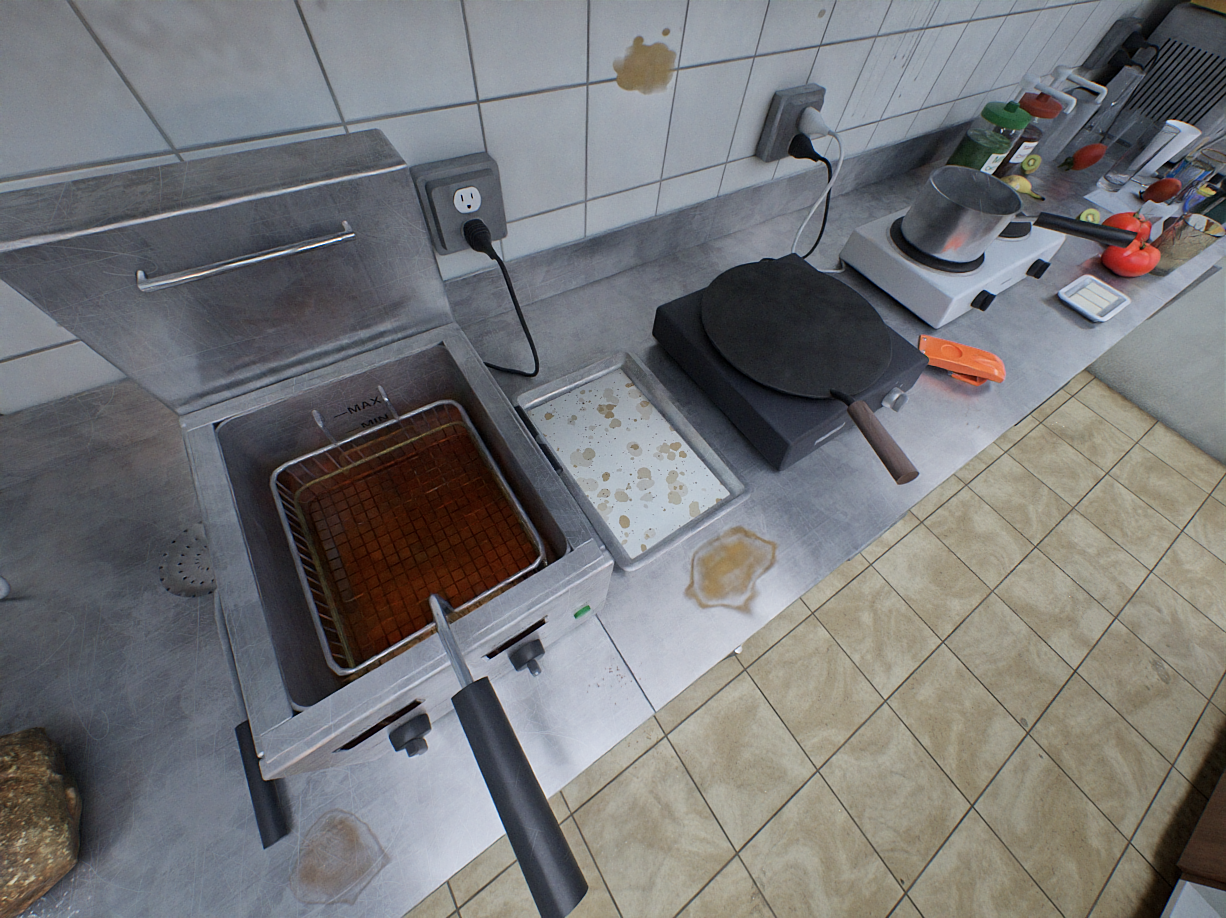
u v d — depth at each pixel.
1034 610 1.518
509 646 0.367
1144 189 1.243
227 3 0.364
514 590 0.337
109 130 0.379
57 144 0.369
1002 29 0.962
